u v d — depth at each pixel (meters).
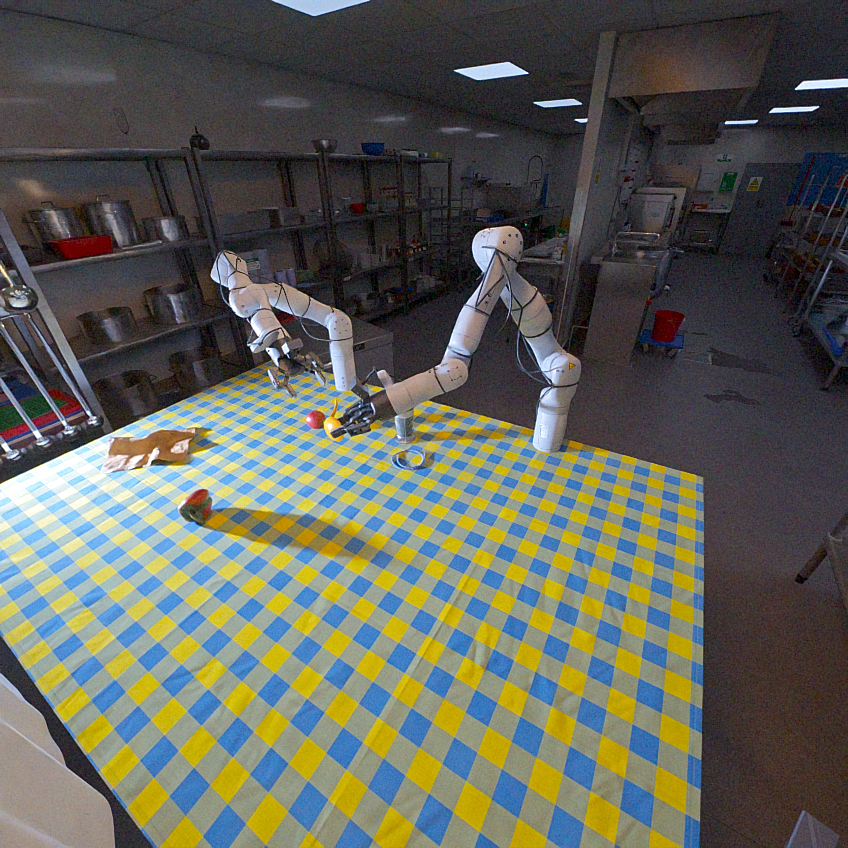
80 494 1.151
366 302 4.627
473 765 0.604
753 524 2.063
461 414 1.500
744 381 3.472
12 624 0.807
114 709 0.674
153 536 1.010
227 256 1.257
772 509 2.151
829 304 3.806
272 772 0.600
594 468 1.214
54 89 2.274
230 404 1.599
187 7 2.155
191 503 1.013
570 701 0.677
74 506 1.108
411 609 0.830
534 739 0.631
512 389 3.411
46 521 1.059
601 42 2.719
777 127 7.736
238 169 3.360
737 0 2.159
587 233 3.586
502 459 1.261
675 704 0.667
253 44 2.813
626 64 2.769
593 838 0.531
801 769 1.196
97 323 2.454
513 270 0.918
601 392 3.338
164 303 2.758
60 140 2.363
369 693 0.694
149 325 2.852
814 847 0.306
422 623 0.804
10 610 0.834
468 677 0.714
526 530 1.009
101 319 2.687
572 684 0.700
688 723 0.643
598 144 3.069
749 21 2.373
